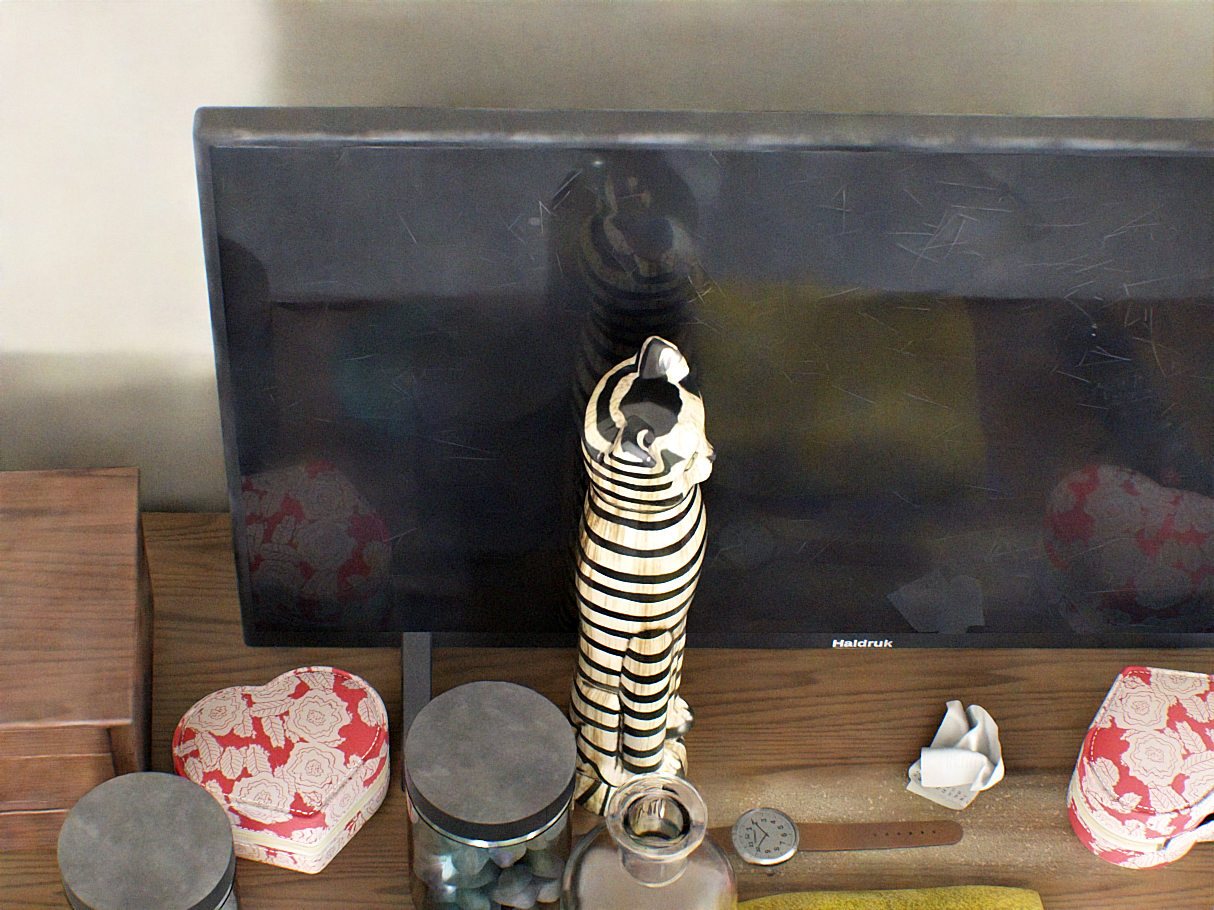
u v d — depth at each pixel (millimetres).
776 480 1602
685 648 1732
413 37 1540
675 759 1687
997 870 1695
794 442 1576
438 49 1548
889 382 1537
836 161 1403
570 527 1632
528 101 1580
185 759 1649
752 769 1733
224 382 1526
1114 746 1673
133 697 1581
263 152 1389
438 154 1393
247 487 1596
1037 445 1582
